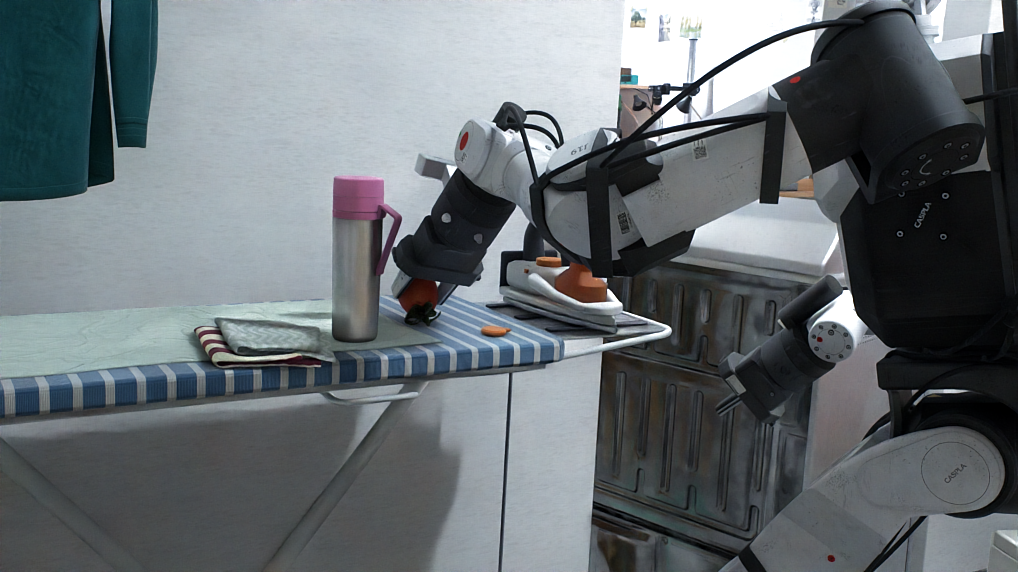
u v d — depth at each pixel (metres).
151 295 1.497
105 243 1.454
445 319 1.434
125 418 1.507
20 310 1.412
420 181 1.687
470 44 1.693
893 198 1.049
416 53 1.647
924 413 1.137
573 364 1.907
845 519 1.160
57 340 1.202
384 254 1.250
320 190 1.602
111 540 1.284
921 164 0.900
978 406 1.116
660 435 2.277
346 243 1.239
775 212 2.259
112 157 1.314
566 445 1.929
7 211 1.385
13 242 1.394
